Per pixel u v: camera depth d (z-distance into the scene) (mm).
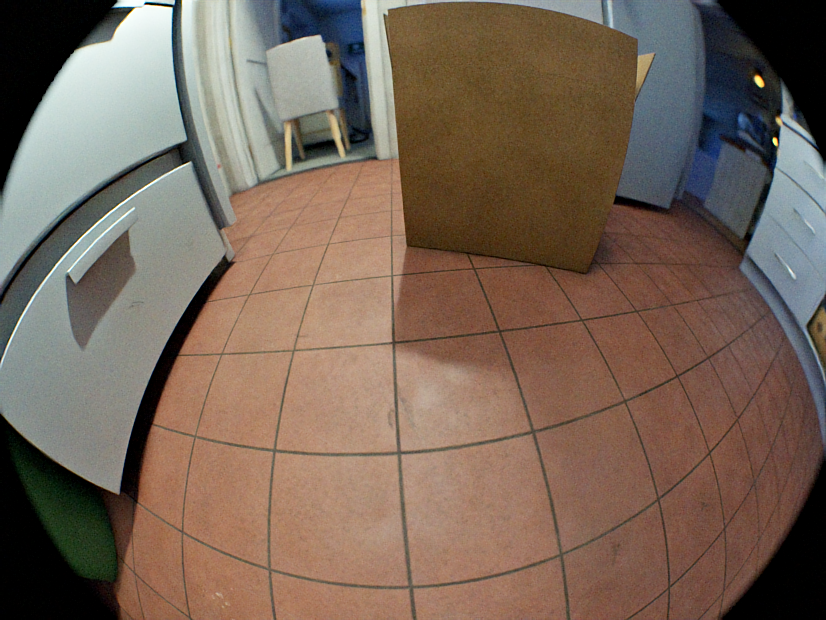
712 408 186
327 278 449
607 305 365
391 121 1041
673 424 198
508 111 270
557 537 151
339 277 448
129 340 203
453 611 108
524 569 133
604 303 368
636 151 560
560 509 172
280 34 890
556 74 200
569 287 401
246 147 1048
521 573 130
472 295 396
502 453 226
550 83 214
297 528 170
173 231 305
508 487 200
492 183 365
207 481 187
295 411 269
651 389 244
